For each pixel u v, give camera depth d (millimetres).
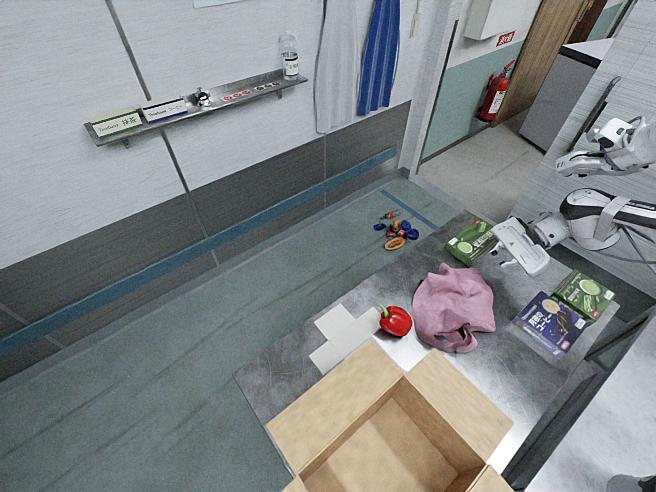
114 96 1179
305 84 1673
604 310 966
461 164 3015
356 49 1713
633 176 1557
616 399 981
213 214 1797
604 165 793
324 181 2220
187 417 1568
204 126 1463
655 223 678
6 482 1394
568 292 1009
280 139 1784
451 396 687
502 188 2775
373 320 989
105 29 1055
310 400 684
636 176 1548
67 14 980
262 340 1836
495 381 869
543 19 2782
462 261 1146
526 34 2817
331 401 679
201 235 1833
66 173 1228
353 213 2555
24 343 1513
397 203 2638
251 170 1783
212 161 1596
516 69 3012
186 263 1887
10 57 958
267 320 1921
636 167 734
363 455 751
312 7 1453
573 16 3119
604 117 1538
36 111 1067
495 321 990
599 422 938
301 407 675
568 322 945
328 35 1530
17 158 1108
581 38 3809
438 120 2737
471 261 1107
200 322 1910
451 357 913
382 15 1682
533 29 2767
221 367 1732
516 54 2917
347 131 2092
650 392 995
